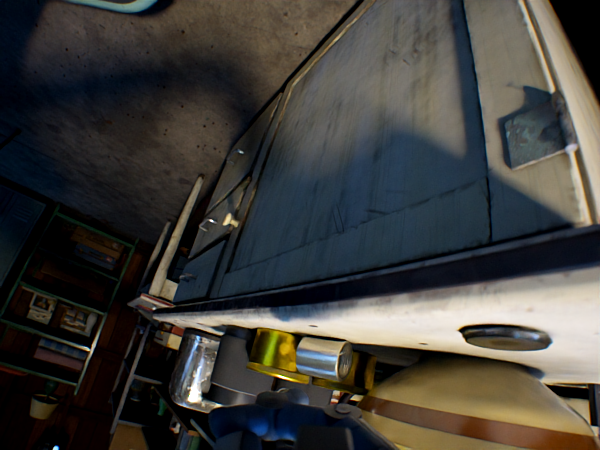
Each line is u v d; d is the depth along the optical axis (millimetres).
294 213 463
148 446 1737
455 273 145
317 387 396
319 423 126
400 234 250
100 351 3168
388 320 180
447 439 175
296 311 256
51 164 2097
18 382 2703
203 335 731
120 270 3457
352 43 577
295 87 813
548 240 113
